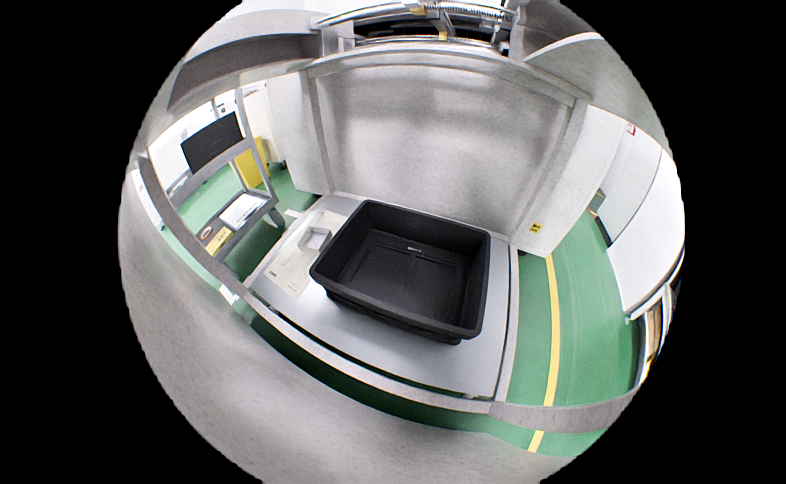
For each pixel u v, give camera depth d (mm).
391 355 335
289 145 725
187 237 207
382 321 373
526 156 429
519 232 521
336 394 307
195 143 286
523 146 413
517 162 456
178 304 118
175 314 93
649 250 328
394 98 453
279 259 487
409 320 283
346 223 422
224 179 1387
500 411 207
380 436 165
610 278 631
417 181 656
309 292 425
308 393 229
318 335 352
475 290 354
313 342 349
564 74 119
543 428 89
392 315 295
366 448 116
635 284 416
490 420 324
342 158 692
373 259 487
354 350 337
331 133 615
